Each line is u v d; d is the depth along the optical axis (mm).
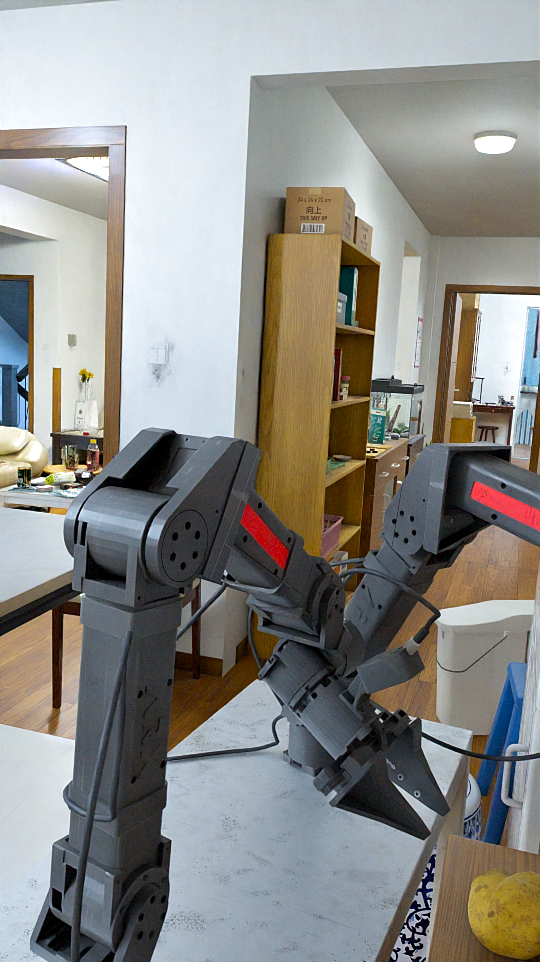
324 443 3211
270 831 820
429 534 742
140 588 503
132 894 537
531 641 1698
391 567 808
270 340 3219
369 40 2689
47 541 1861
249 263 3022
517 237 7887
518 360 11085
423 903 1538
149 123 2973
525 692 1738
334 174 4108
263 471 3310
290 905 712
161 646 533
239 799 875
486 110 3986
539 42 2532
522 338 11027
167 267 3034
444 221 7223
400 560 798
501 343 11122
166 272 3039
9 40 3101
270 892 728
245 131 2865
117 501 520
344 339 4009
